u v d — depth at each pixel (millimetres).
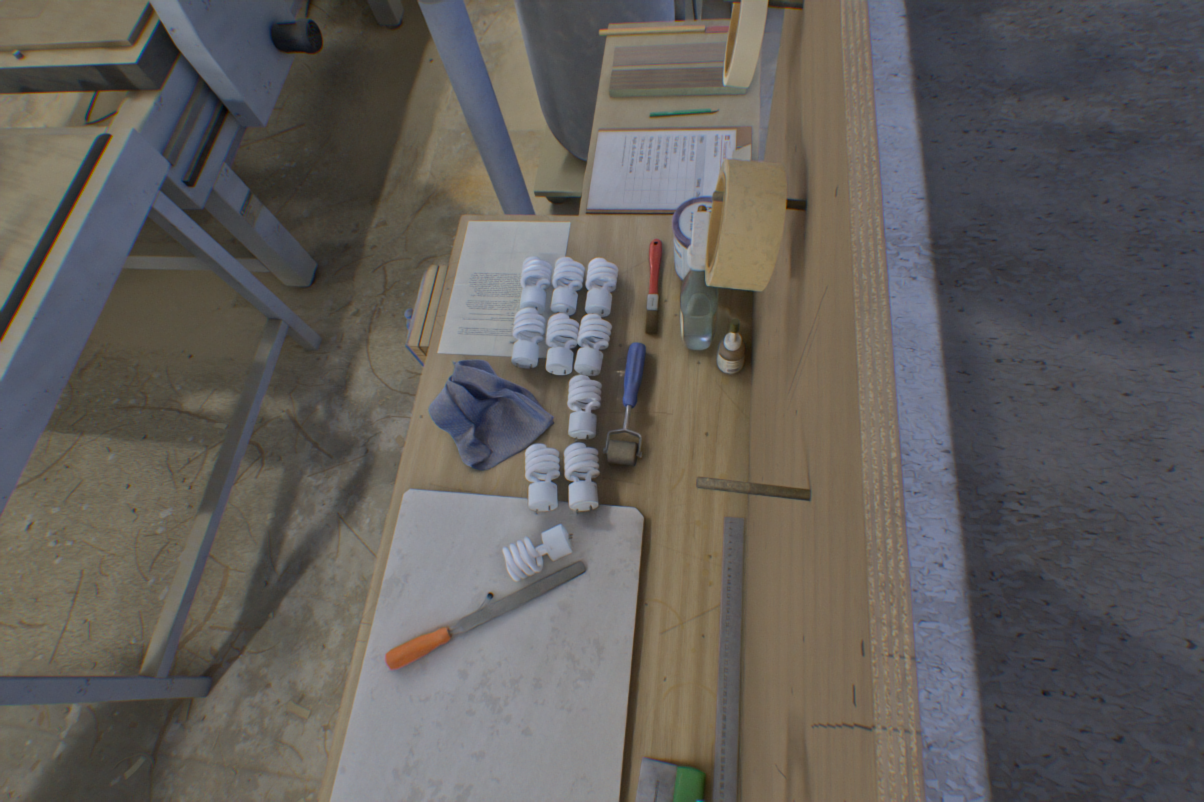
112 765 1767
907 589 267
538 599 957
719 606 931
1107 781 1468
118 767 1763
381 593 991
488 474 1061
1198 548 1635
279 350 2036
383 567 1020
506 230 1262
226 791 1703
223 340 2309
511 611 955
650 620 936
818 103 480
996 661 1592
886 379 305
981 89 2321
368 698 932
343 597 1873
